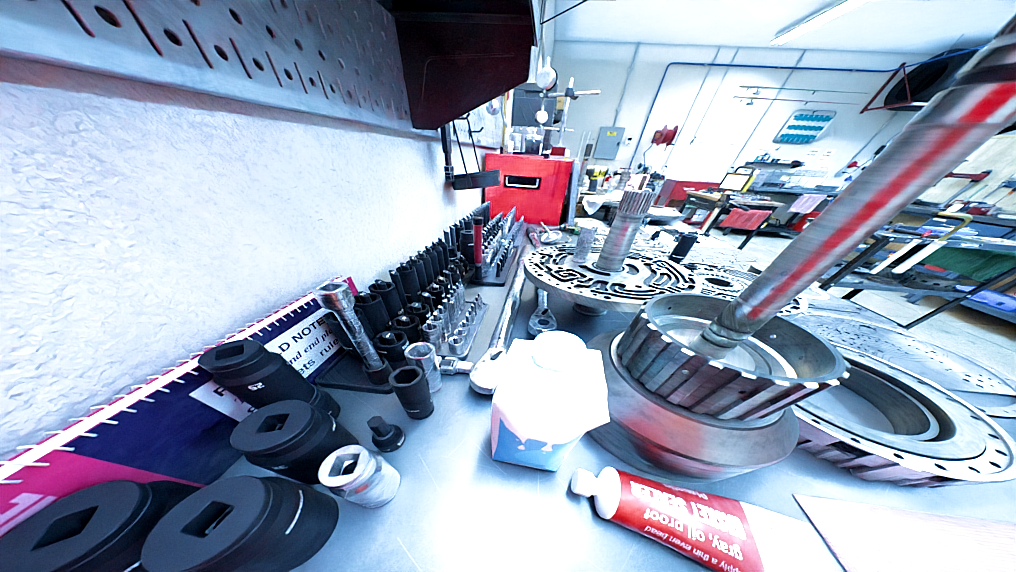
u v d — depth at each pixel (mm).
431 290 393
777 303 151
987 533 185
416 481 195
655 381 182
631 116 3824
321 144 254
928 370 340
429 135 443
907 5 2269
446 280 420
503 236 719
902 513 193
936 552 174
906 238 1208
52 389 128
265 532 120
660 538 160
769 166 4086
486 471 204
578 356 141
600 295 291
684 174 4294
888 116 3528
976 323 2039
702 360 152
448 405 256
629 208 297
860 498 202
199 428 173
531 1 221
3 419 117
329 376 272
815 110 3536
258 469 197
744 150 3972
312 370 260
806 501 197
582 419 124
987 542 180
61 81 117
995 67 83
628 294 302
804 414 230
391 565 155
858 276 1601
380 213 365
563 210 1110
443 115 360
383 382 265
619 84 3587
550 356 139
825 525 184
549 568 158
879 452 200
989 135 90
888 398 275
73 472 124
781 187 3720
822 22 2452
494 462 211
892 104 3249
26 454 116
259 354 164
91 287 135
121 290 145
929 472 189
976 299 1977
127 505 115
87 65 113
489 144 840
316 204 260
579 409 126
